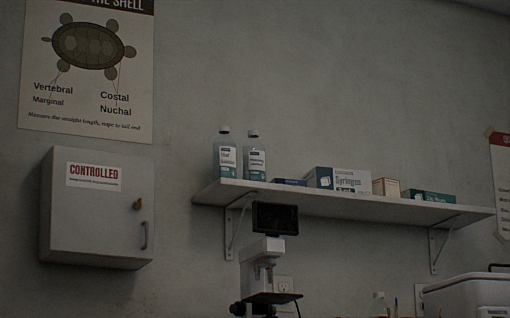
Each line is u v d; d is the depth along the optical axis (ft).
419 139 10.907
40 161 8.811
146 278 8.922
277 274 9.552
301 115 10.280
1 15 9.082
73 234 8.227
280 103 10.209
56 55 9.212
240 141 9.844
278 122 10.122
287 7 10.656
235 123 9.885
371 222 10.251
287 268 9.623
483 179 11.163
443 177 10.893
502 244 10.990
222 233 9.425
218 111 9.839
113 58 9.483
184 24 9.986
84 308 8.557
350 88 10.690
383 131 10.708
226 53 10.104
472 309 8.637
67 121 9.052
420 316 10.138
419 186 10.695
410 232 10.442
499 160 11.366
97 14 9.555
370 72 10.892
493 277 8.803
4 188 8.569
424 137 10.950
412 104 11.023
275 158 9.967
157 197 9.236
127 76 9.490
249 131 9.517
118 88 9.405
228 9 10.293
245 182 8.885
